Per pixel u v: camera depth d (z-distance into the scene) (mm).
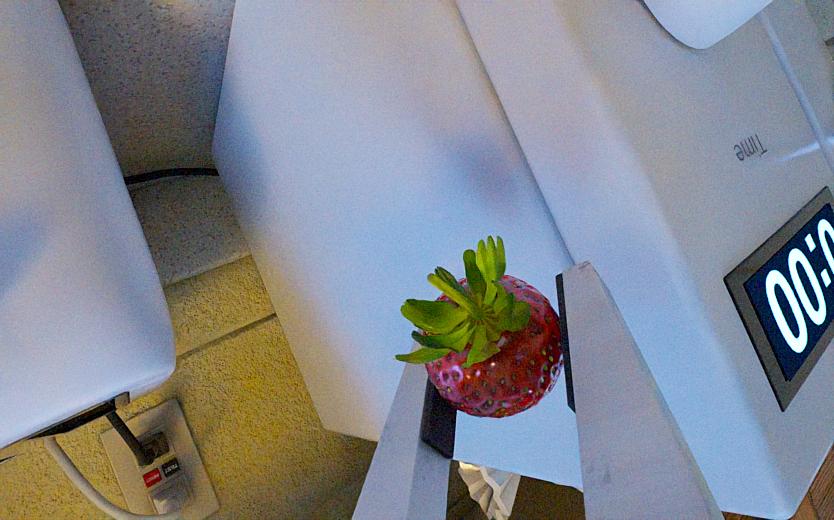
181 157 462
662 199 111
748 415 107
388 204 205
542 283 144
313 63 219
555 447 165
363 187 218
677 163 118
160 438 430
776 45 169
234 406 489
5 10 173
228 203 518
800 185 147
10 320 150
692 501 63
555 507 497
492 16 128
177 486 431
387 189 201
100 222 177
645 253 114
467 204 161
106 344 167
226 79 332
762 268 122
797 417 115
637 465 71
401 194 193
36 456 407
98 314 167
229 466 474
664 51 129
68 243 165
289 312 398
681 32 129
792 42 175
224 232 508
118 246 182
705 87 134
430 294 200
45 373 154
